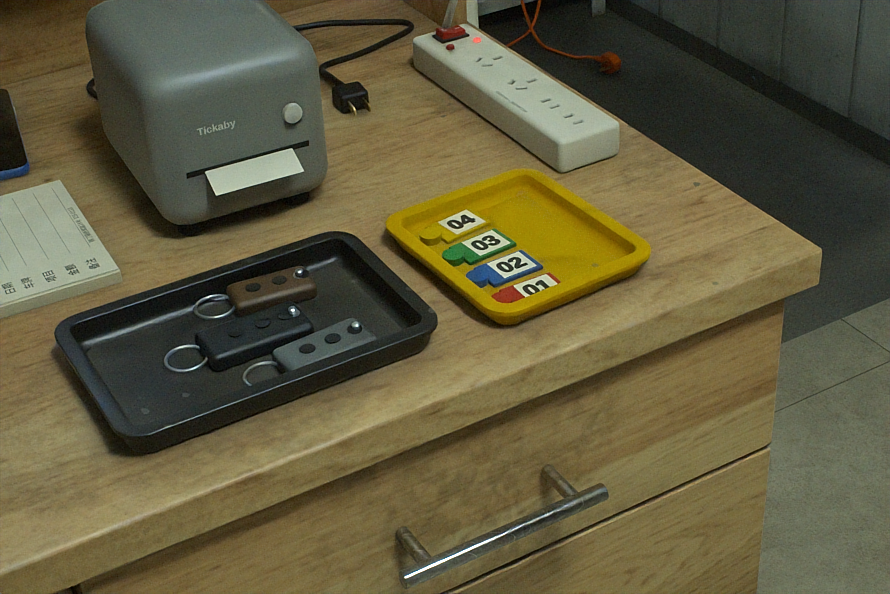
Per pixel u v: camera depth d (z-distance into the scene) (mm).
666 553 1103
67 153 1177
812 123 2798
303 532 900
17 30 1270
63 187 1111
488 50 1235
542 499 1001
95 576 820
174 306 972
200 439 871
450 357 929
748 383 1059
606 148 1125
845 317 2269
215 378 914
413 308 938
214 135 1016
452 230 1041
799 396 2112
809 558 1843
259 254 998
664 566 1109
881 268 2377
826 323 2258
